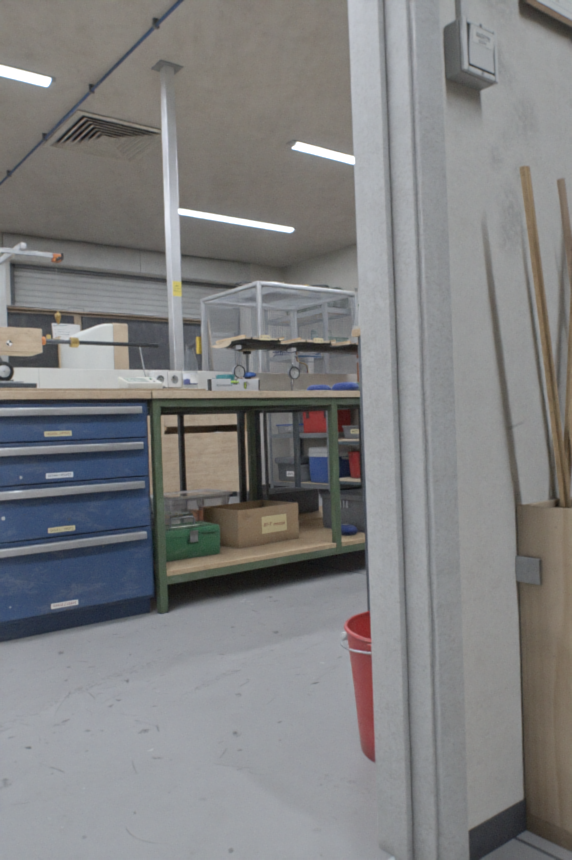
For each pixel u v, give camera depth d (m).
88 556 2.437
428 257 1.014
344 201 5.601
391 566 1.055
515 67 1.167
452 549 1.029
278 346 3.430
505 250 1.140
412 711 1.047
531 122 1.191
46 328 5.341
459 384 1.066
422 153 1.012
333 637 2.233
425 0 1.018
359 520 3.379
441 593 1.017
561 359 1.229
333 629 2.320
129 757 1.454
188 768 1.398
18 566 2.296
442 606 1.017
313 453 6.991
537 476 1.181
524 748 1.140
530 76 1.192
